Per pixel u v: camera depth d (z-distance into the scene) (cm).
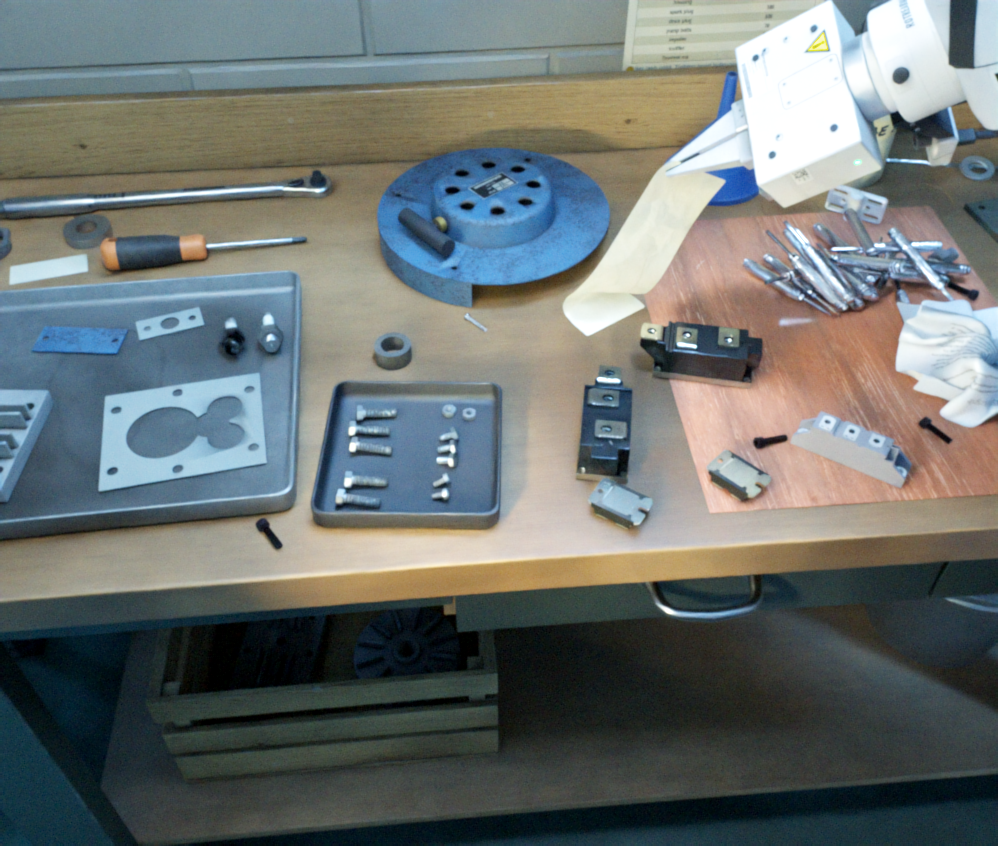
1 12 102.6
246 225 107.5
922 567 90.6
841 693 142.2
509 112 112.9
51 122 109.4
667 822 151.3
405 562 76.1
